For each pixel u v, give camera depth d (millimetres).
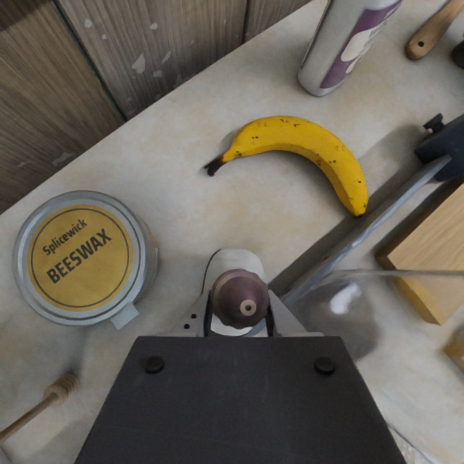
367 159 294
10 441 238
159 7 231
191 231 272
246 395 70
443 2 327
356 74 305
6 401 242
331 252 262
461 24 325
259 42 301
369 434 59
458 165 262
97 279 211
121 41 235
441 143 262
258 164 284
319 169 289
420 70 312
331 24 216
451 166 269
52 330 252
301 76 287
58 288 209
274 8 337
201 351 86
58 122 263
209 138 284
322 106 297
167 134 281
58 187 267
